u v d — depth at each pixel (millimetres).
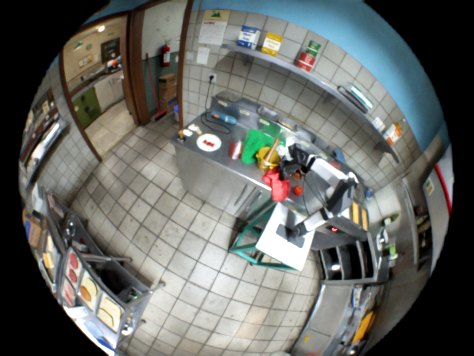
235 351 582
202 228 1380
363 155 892
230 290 1076
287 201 765
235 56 779
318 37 420
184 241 1256
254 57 743
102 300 207
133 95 1437
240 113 964
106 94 1703
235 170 761
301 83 767
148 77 1485
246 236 1441
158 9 504
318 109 858
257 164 817
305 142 914
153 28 793
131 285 579
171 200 1453
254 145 856
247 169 785
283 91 882
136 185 1416
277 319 915
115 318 178
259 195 845
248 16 458
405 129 420
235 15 467
